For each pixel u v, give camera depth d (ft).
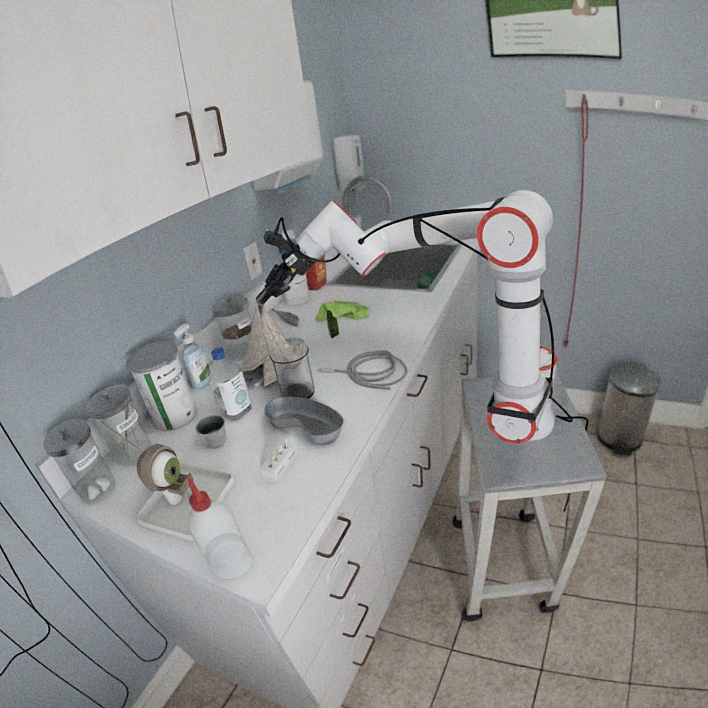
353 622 3.652
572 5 4.277
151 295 3.701
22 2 1.380
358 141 6.197
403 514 4.595
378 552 3.998
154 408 3.415
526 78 5.103
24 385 2.696
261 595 2.212
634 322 6.172
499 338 3.074
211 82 2.630
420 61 5.542
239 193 4.551
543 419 3.693
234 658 3.326
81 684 3.073
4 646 2.441
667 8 3.770
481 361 7.725
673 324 5.884
